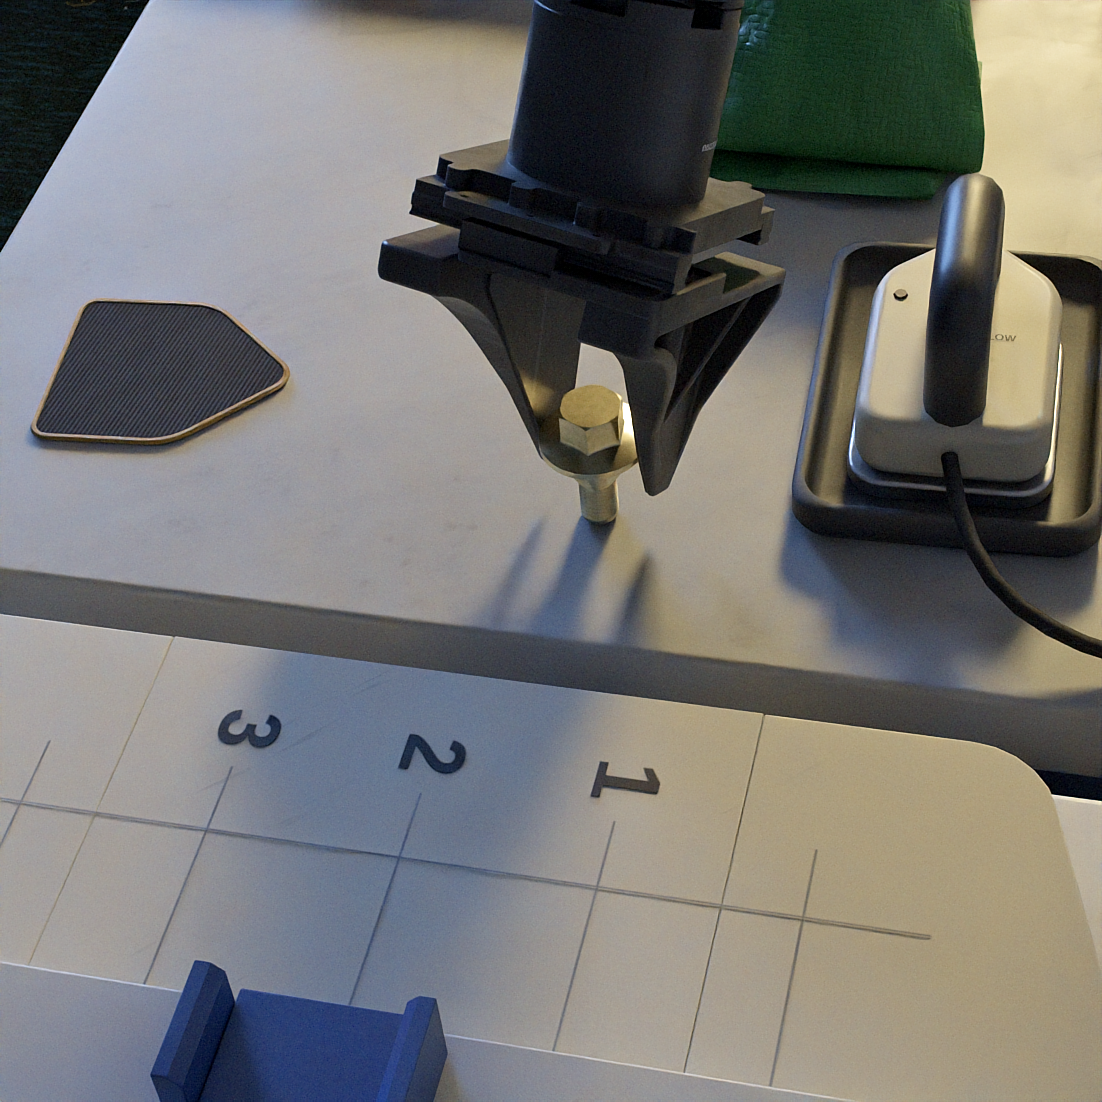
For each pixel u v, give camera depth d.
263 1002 0.545
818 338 0.790
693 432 0.782
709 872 0.581
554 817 0.596
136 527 0.771
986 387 0.723
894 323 0.758
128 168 0.900
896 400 0.734
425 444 0.787
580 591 0.738
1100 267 0.802
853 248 0.818
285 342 0.827
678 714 0.615
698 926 0.571
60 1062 0.549
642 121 0.646
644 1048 0.549
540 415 0.738
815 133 0.846
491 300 0.686
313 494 0.775
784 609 0.727
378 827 0.598
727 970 0.562
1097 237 0.834
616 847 0.588
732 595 0.733
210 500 0.777
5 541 0.771
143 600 0.755
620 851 0.587
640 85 0.642
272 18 0.960
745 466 0.770
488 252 0.646
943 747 0.602
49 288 0.855
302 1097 0.528
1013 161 0.865
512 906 0.579
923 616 0.721
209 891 0.588
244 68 0.938
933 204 0.852
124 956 0.577
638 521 0.757
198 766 0.615
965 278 0.704
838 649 0.715
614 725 0.614
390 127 0.906
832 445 0.765
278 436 0.795
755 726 0.611
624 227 0.642
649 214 0.644
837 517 0.736
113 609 0.762
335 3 0.964
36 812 0.608
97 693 0.634
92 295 0.851
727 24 0.649
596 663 0.727
